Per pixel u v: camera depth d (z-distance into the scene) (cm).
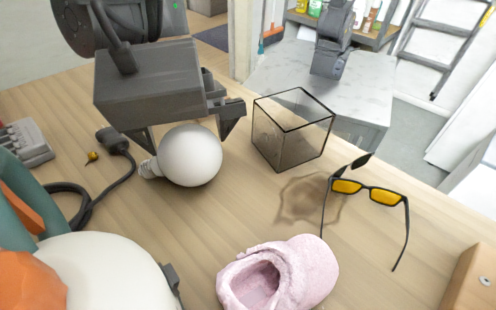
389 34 170.7
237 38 196.9
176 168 28.3
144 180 34.1
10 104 45.2
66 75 52.4
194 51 16.6
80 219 27.8
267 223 30.1
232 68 217.7
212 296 24.6
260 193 33.0
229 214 30.8
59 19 20.5
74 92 48.2
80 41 20.3
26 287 10.2
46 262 14.0
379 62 87.2
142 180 34.1
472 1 151.5
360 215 31.0
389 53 195.7
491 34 153.1
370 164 36.9
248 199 32.3
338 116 67.2
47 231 22.7
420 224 30.3
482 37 156.5
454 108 185.9
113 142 36.1
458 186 83.8
